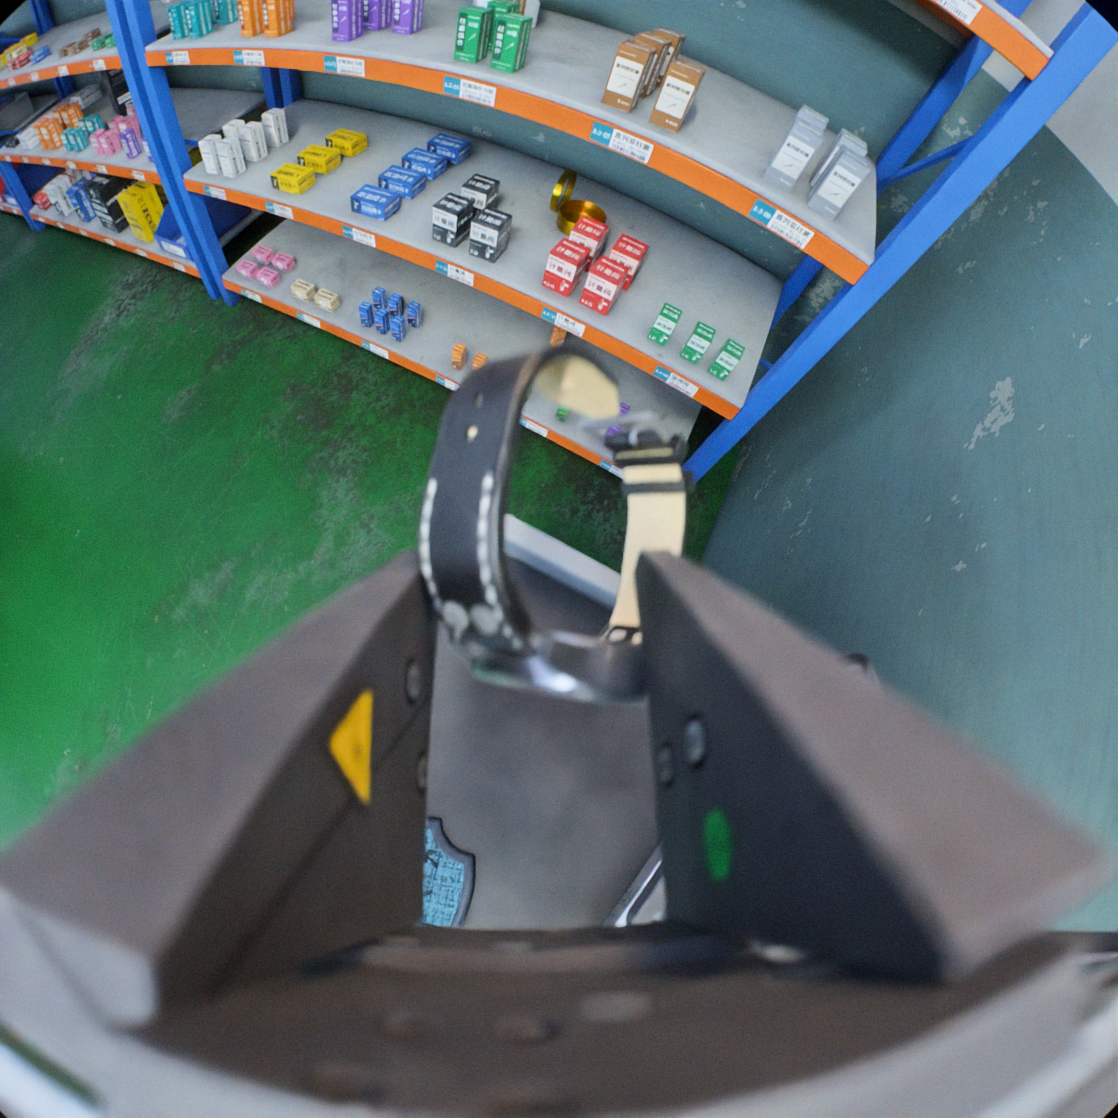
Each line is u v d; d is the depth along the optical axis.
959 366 0.549
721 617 0.069
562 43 0.566
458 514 0.085
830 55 0.524
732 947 0.053
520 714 0.239
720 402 0.888
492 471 0.082
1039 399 0.378
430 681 0.099
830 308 0.618
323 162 0.836
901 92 0.516
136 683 0.986
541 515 1.302
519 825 0.224
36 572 0.977
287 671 0.051
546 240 0.902
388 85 0.897
